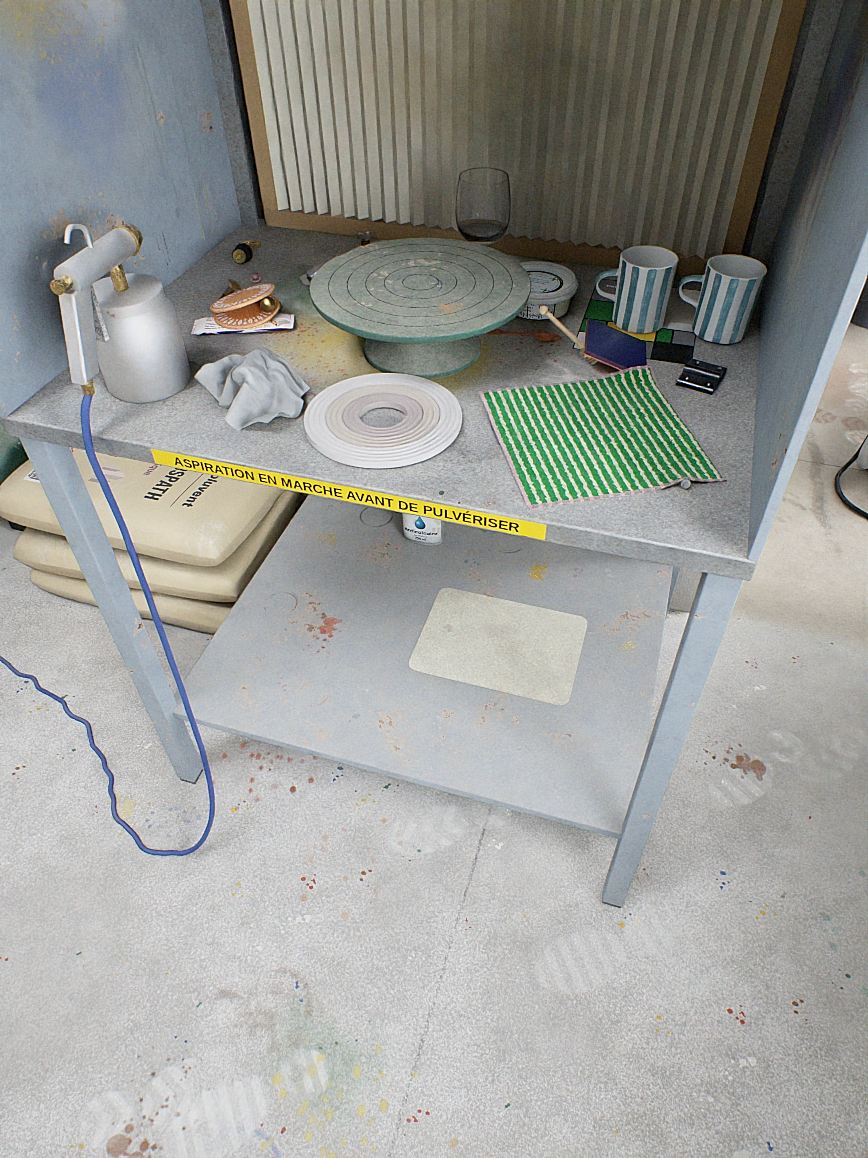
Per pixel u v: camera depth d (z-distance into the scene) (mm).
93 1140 1239
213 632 1942
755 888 1513
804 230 922
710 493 908
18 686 1864
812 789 1660
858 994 1380
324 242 1411
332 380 1085
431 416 1001
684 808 1632
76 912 1489
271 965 1420
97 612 2029
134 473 1858
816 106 1060
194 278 1312
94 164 1083
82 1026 1352
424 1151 1226
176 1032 1345
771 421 862
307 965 1420
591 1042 1330
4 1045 1333
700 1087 1283
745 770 1693
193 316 1218
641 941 1445
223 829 1606
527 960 1423
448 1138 1237
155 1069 1306
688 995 1380
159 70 1169
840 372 2825
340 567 1799
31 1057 1320
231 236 1433
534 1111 1262
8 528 2261
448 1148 1228
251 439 989
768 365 987
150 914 1486
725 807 1632
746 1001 1373
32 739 1760
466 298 1038
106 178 1111
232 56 1305
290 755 1727
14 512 1848
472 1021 1354
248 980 1403
